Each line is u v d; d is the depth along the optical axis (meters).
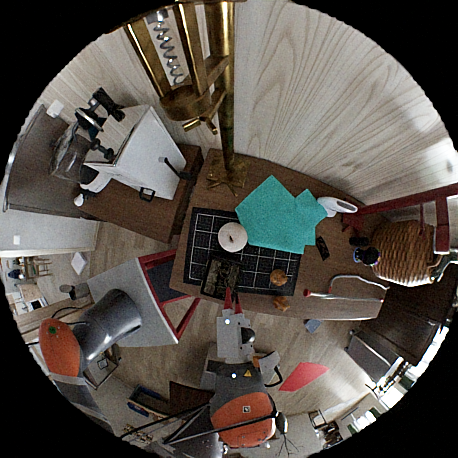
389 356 0.457
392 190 0.241
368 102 0.092
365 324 0.971
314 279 0.382
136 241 1.244
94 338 0.222
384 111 0.084
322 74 0.094
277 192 0.390
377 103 0.081
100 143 0.134
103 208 0.391
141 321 0.434
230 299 0.301
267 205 0.388
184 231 0.388
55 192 0.269
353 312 0.375
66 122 0.182
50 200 0.250
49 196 0.240
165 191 0.329
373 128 0.131
